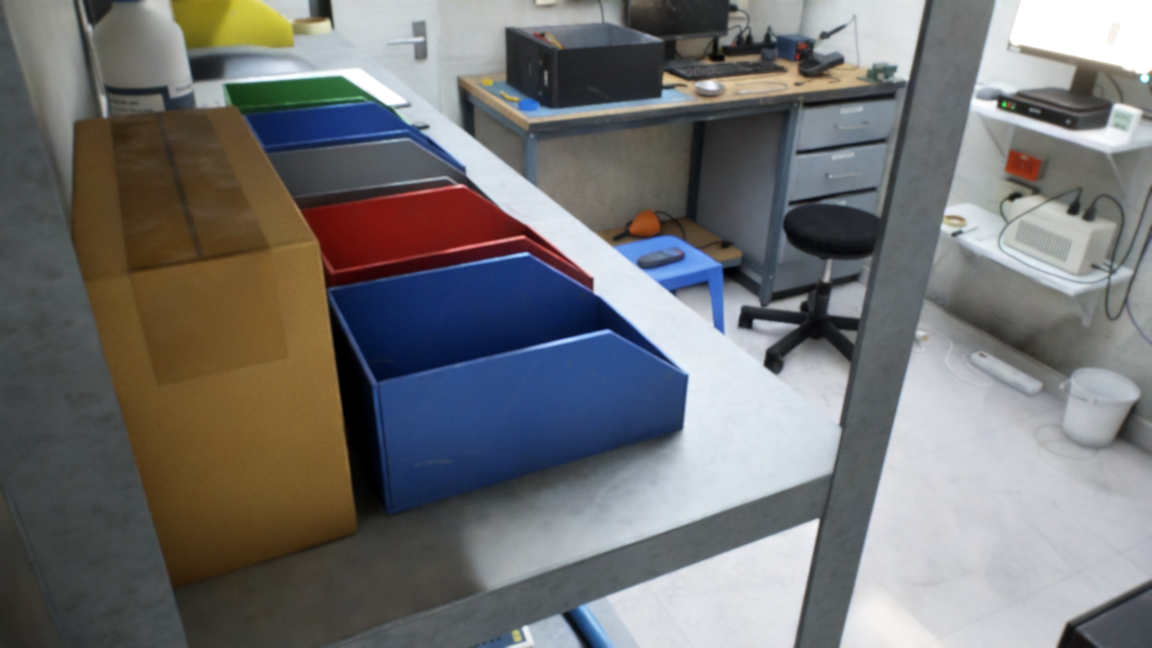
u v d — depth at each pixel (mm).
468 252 509
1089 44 2296
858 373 415
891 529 2243
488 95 2773
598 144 3398
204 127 454
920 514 2297
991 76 2811
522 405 417
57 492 262
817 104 3499
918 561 2142
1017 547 2193
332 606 361
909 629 1951
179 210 350
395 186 602
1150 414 2553
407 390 383
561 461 446
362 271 481
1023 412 2737
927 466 2481
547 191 3389
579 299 533
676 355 549
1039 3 2405
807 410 497
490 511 415
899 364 427
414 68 2778
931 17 335
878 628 1952
